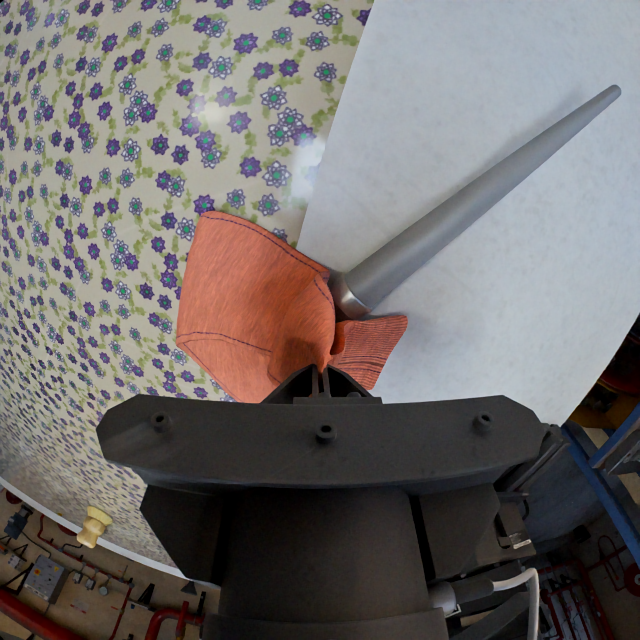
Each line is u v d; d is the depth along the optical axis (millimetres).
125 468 282
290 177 138
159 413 56
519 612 111
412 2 89
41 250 154
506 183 108
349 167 136
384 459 52
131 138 124
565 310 168
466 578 173
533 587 52
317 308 130
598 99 78
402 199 143
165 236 153
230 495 70
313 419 61
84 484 336
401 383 199
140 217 147
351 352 173
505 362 190
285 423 60
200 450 52
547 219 141
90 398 225
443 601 53
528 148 100
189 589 1798
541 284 161
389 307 172
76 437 264
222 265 153
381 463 51
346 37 102
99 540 552
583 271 154
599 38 77
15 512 1589
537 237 146
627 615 1395
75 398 228
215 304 159
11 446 328
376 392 203
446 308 171
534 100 108
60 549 1683
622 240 140
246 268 156
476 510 67
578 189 129
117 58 99
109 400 223
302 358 137
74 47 89
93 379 211
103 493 339
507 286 163
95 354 197
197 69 108
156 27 93
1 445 340
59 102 106
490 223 145
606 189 125
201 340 183
